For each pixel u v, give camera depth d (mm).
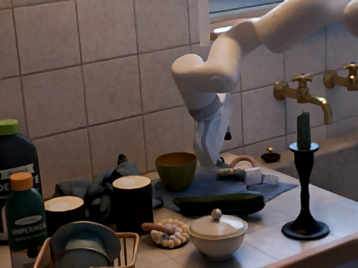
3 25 1747
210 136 1792
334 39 2276
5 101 1785
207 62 1719
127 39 1918
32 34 1787
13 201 1476
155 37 1959
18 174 1493
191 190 1886
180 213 1760
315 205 1754
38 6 1781
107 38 1889
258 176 1850
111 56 1905
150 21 1942
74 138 1897
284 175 1945
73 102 1876
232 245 1494
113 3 1879
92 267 1344
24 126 1822
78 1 1830
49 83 1833
